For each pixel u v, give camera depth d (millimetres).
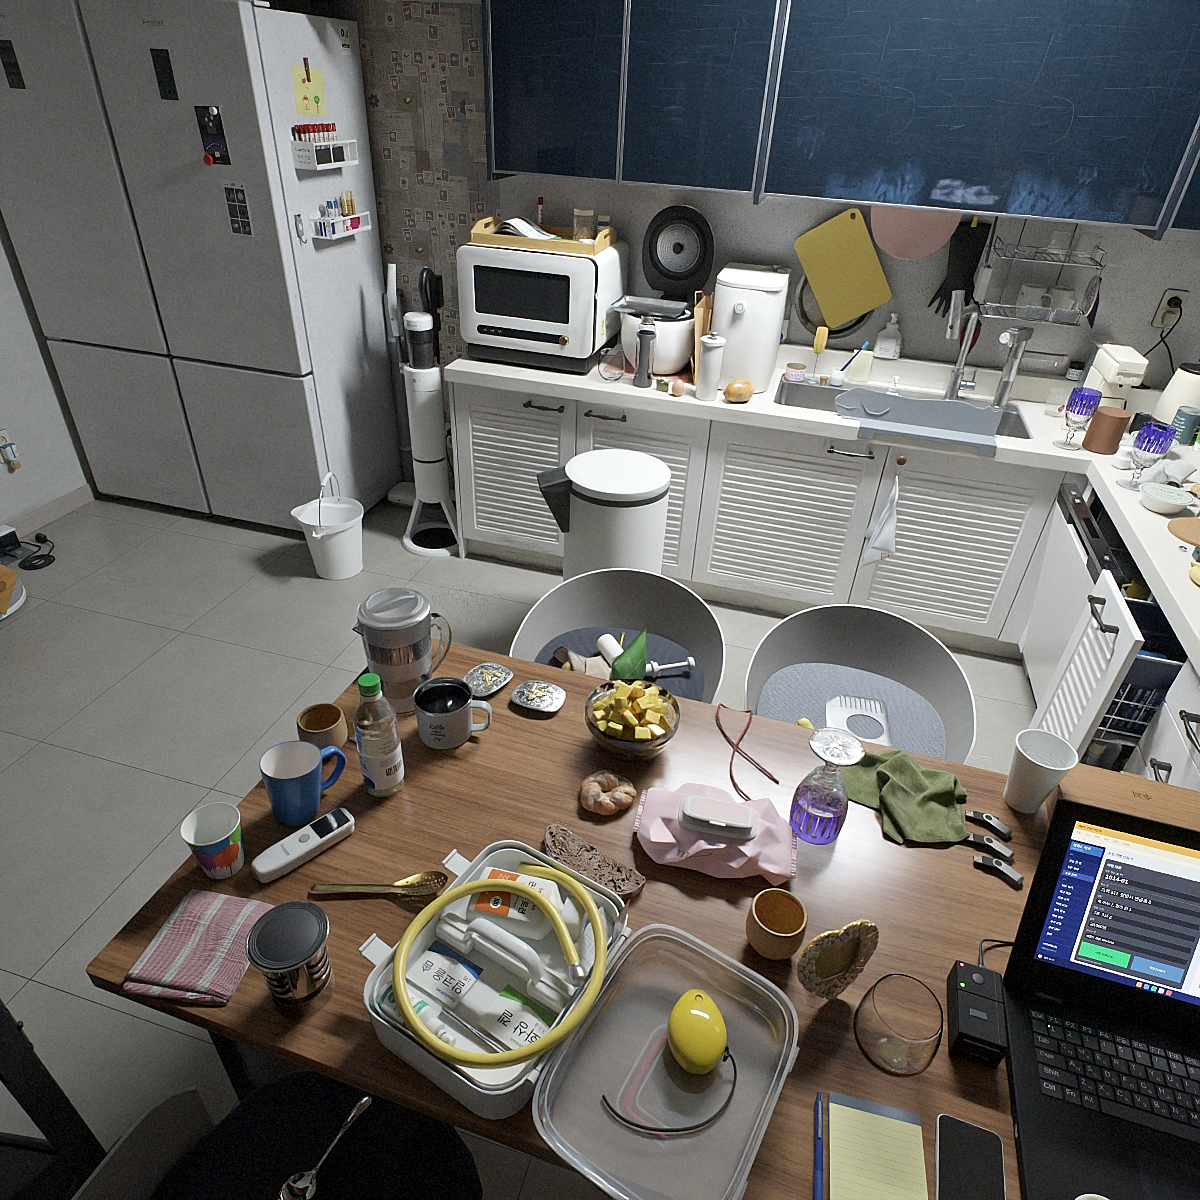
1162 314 2690
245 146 2570
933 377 2947
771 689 1955
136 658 2709
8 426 3200
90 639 2784
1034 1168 872
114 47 2516
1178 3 2044
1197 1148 897
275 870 1141
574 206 3032
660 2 2343
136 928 1079
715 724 1482
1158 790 1312
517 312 2847
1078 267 2691
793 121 2409
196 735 2417
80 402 3352
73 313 3115
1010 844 1277
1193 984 991
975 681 2835
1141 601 1967
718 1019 963
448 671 1573
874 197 2456
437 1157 1079
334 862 1184
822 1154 883
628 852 1226
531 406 2859
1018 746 1290
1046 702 2176
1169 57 2103
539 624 2063
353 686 1521
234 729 2447
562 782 1341
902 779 1363
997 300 2809
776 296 2631
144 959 1035
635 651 1795
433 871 1156
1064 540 2382
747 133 2459
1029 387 2875
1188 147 2188
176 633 2837
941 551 2767
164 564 3215
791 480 2780
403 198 3198
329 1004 1005
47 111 2694
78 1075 1601
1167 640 1986
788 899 1095
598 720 1370
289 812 1207
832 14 2248
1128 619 1792
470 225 3181
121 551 3282
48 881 1969
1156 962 998
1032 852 1265
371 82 2998
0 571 2761
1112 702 1880
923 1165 879
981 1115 934
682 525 2990
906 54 2250
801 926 1049
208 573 3176
